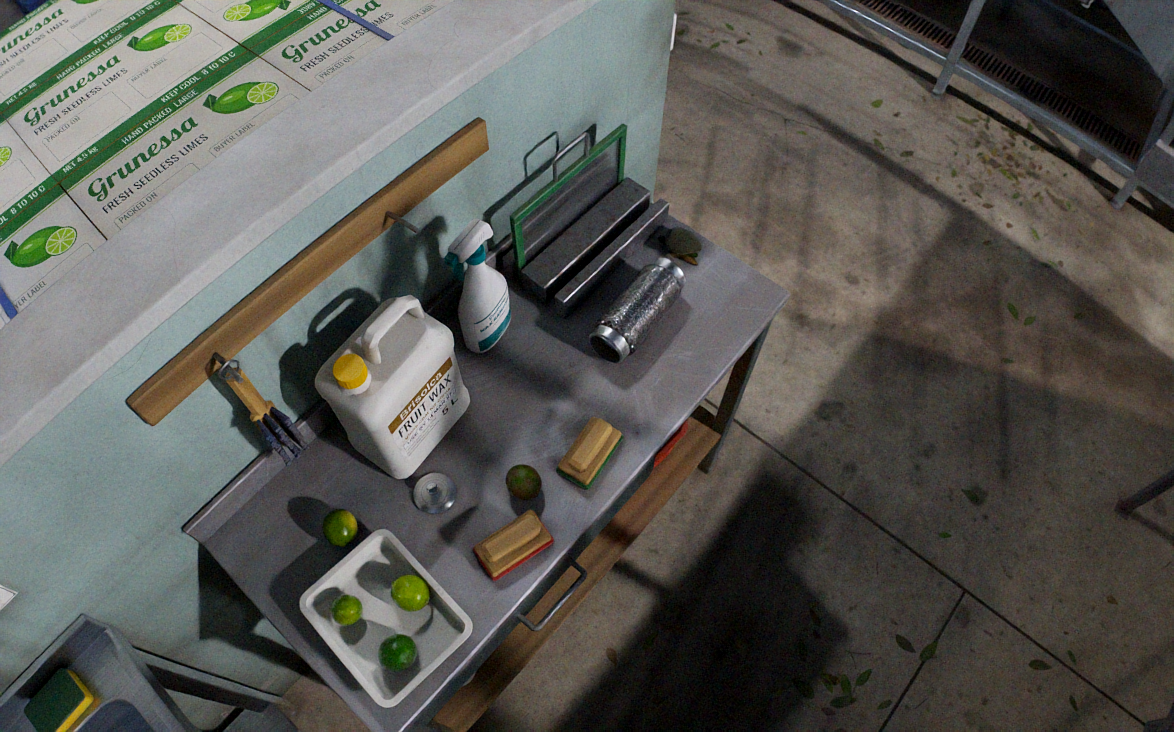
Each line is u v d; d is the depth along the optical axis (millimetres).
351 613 1034
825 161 2707
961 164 2728
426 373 1046
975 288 2432
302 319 1042
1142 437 2156
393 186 1014
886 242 2520
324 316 1079
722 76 2934
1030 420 2185
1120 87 3050
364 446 1137
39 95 1210
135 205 1066
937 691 1792
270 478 1173
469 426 1232
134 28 1301
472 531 1144
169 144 1132
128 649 1032
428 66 994
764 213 2570
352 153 914
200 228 849
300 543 1127
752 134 2767
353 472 1188
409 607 1042
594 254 1387
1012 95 2673
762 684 1809
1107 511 2033
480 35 1029
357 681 1027
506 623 1126
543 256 1338
